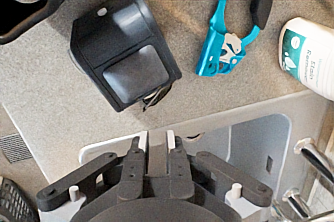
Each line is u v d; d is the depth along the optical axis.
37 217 1.725
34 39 0.319
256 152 0.710
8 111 0.361
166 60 0.262
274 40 0.411
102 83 0.258
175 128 0.453
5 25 0.211
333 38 0.324
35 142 0.400
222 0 0.344
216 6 0.356
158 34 0.244
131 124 0.429
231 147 0.870
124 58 0.247
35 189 1.630
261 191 0.139
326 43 0.327
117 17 0.241
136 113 0.419
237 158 0.847
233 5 0.361
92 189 0.159
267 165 0.671
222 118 0.470
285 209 0.729
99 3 0.315
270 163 0.653
